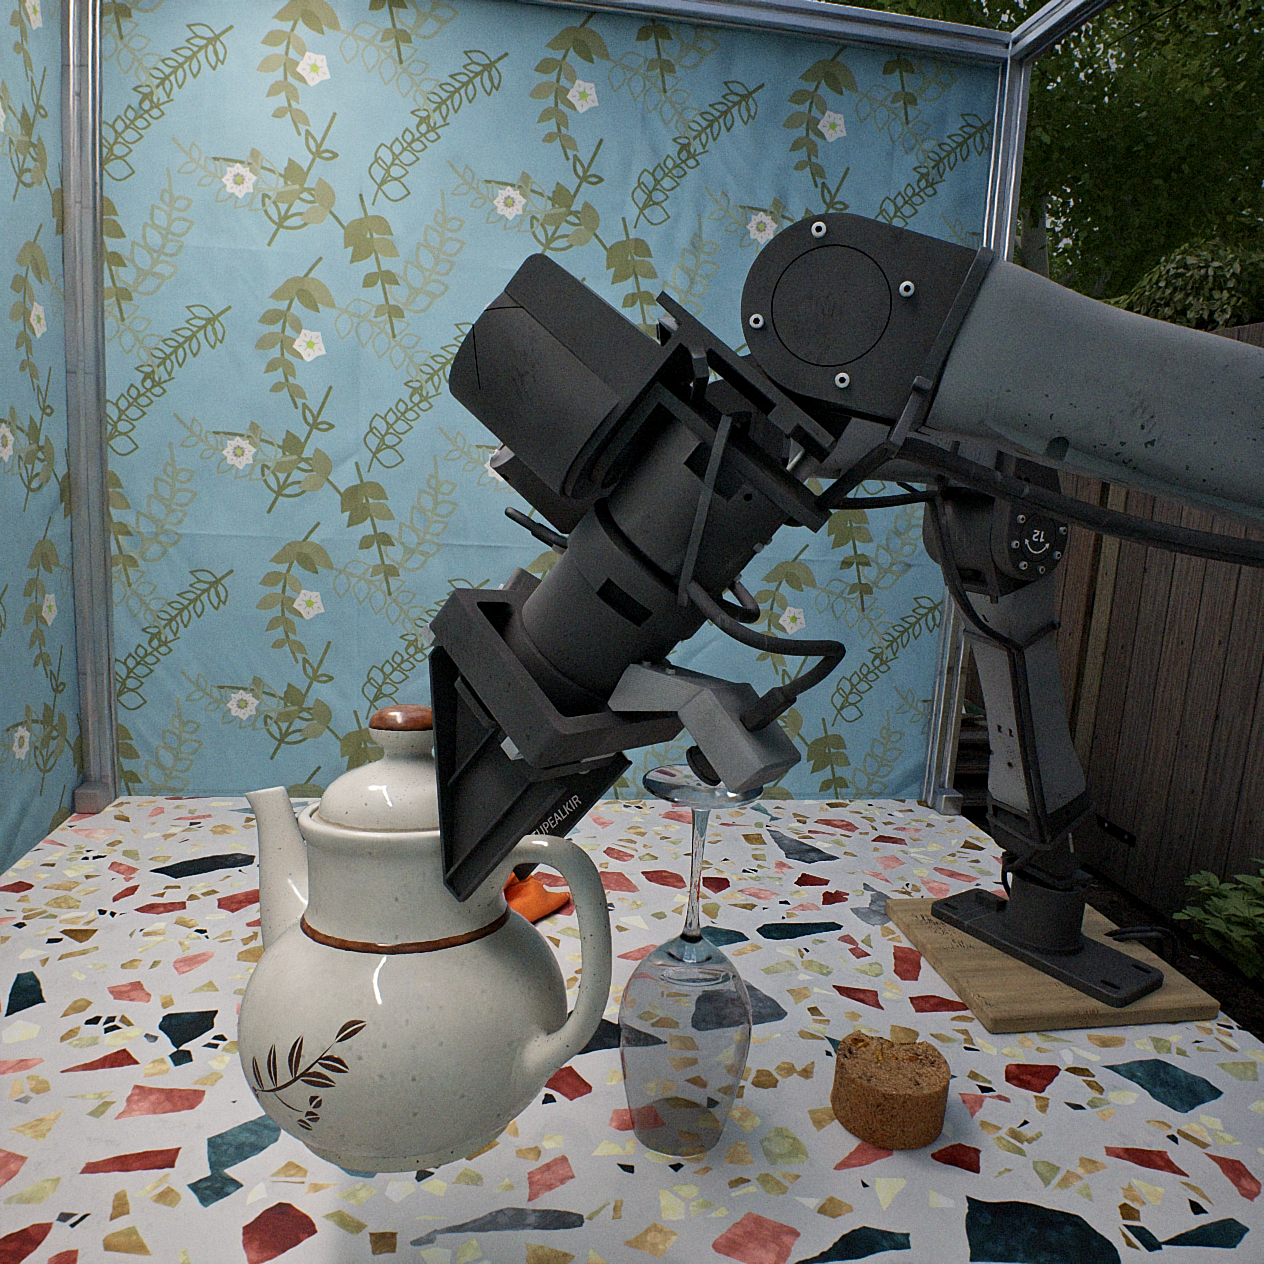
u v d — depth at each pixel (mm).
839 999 733
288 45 953
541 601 351
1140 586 2815
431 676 368
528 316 319
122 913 797
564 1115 582
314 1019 363
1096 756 3001
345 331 1013
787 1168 545
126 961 722
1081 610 3185
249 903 832
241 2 938
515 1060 379
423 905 383
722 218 1050
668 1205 512
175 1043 626
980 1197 528
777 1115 592
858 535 1142
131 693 1048
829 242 299
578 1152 550
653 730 376
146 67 936
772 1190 527
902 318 298
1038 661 699
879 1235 497
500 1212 500
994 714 739
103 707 1018
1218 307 4323
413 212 1001
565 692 347
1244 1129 592
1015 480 295
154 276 974
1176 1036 698
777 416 304
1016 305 282
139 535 1019
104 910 800
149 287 976
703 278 1059
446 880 380
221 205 972
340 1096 354
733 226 1054
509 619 363
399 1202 502
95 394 961
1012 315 283
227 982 704
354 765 1101
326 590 1060
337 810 392
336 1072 354
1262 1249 492
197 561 1034
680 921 850
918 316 297
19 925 763
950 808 1162
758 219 1056
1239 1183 543
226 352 999
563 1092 604
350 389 1025
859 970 779
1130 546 2866
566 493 346
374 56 967
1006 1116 600
